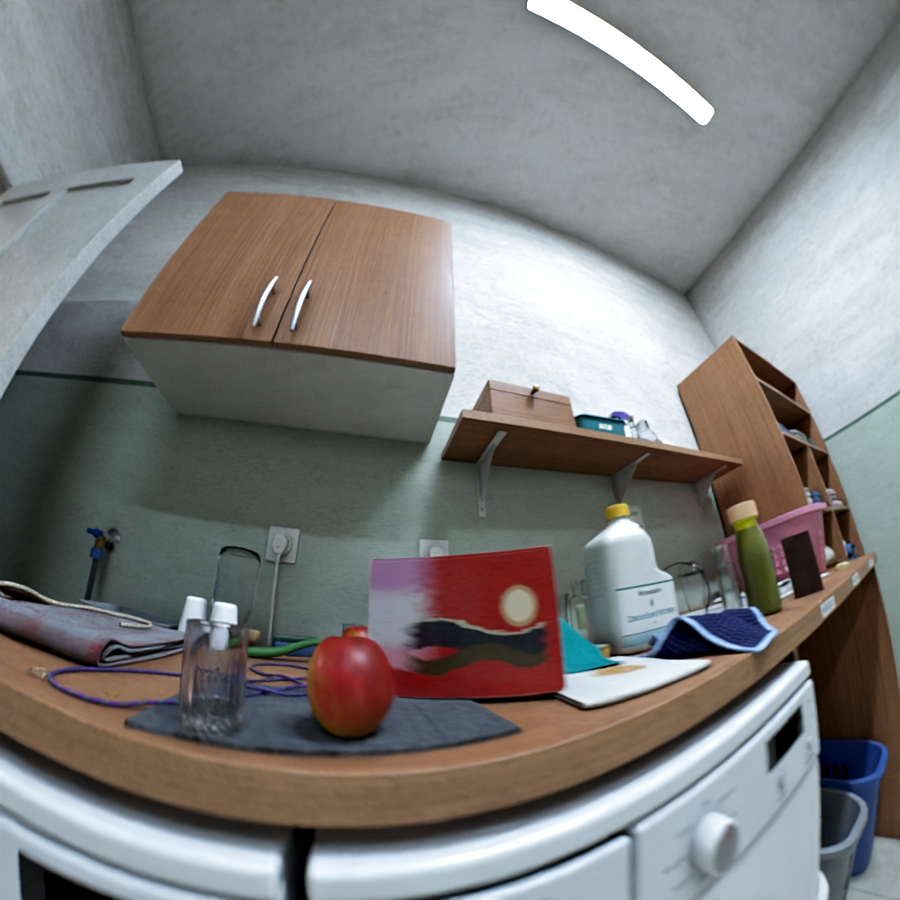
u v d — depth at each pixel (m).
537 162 1.575
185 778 0.097
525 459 0.920
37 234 0.389
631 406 1.286
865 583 0.512
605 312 1.592
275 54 0.967
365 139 1.439
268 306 0.588
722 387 1.199
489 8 0.898
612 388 1.297
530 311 1.363
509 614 0.302
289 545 0.676
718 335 1.987
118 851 0.056
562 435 0.804
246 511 0.690
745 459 1.065
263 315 0.574
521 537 0.870
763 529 0.736
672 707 0.185
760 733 0.177
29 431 0.519
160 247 0.964
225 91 1.046
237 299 0.574
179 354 0.541
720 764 0.162
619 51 0.948
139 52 0.695
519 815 0.147
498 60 1.110
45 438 0.538
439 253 0.828
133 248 0.923
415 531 0.796
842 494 1.041
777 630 0.263
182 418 0.727
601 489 1.029
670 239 1.905
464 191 1.749
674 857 0.118
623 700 0.212
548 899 0.100
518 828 0.133
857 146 0.708
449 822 0.144
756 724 0.180
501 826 0.137
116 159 0.886
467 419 0.731
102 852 0.052
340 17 0.887
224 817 0.110
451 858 0.111
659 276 2.197
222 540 0.642
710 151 1.312
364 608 0.680
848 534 0.978
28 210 0.407
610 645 0.425
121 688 0.145
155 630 0.338
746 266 1.687
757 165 1.278
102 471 0.586
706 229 1.775
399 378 0.666
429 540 0.789
